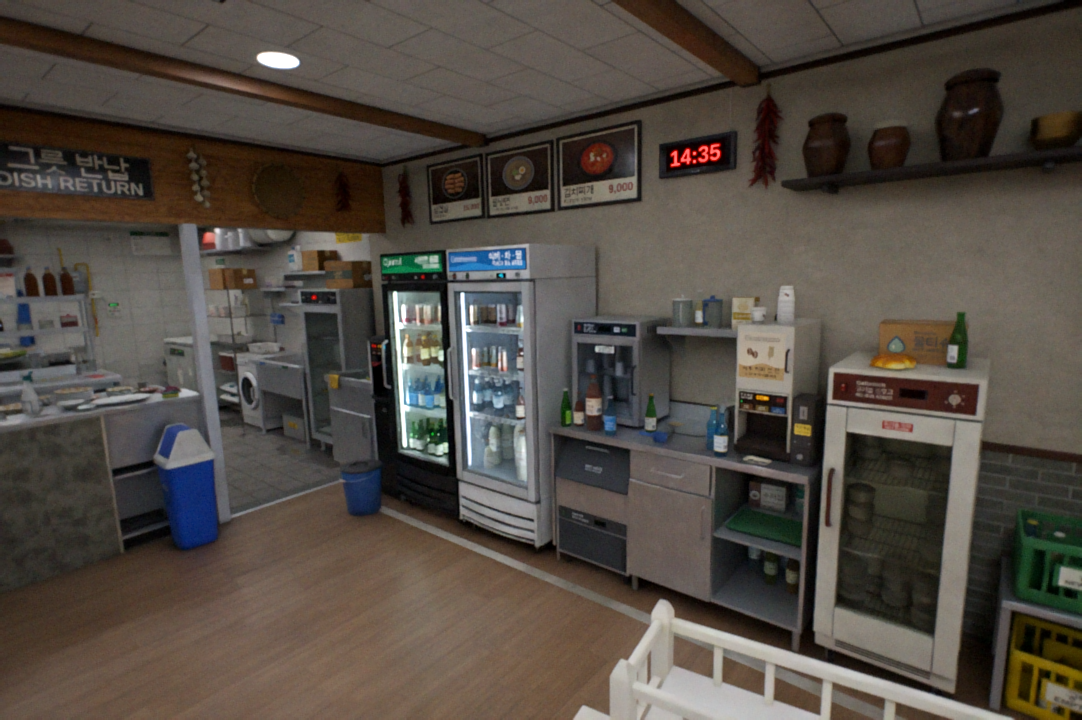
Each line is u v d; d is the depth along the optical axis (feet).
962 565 6.714
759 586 9.298
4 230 23.313
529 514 11.003
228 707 7.502
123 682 8.020
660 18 6.689
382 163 15.682
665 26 6.911
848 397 7.260
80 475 11.187
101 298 26.012
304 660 8.391
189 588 10.437
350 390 15.305
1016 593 6.948
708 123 9.940
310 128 12.125
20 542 10.569
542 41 7.874
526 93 10.128
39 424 10.626
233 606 9.825
